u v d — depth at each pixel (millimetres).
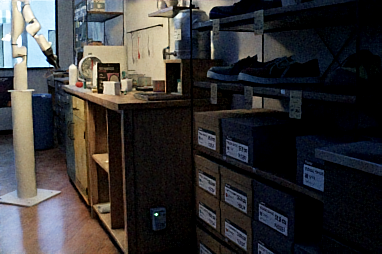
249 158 1372
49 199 3133
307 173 1115
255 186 1347
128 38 3776
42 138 4944
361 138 1110
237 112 1720
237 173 1442
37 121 4898
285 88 1250
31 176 3122
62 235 2464
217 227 1599
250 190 1376
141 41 3444
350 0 947
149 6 3237
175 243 2099
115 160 2314
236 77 1641
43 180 3650
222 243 1588
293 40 1717
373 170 709
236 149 1446
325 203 837
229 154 1493
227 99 2167
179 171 2084
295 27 1611
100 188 2770
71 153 3312
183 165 2093
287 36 1752
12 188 3391
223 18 1480
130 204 1970
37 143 4923
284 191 1231
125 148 1942
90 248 2294
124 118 1931
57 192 3272
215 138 1582
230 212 1497
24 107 3061
